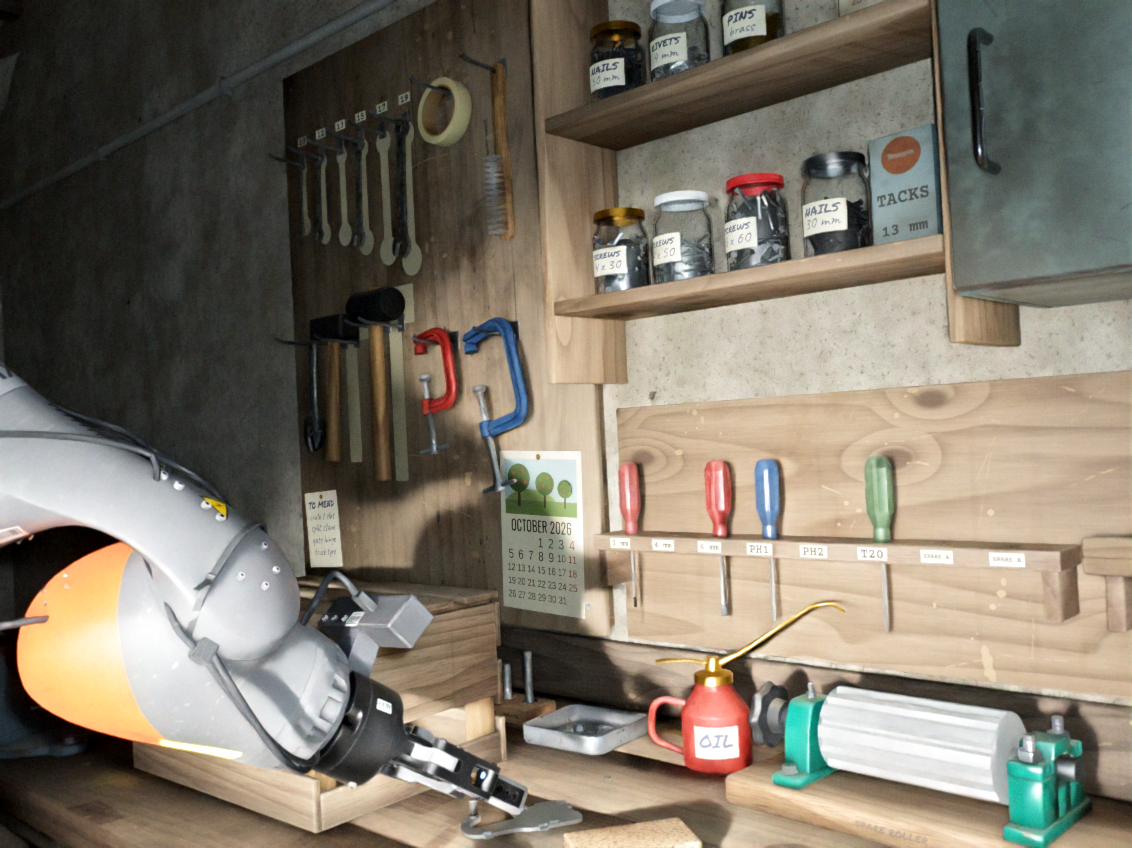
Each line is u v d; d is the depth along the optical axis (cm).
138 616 63.1
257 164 212.0
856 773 104.4
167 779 122.9
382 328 173.3
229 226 220.3
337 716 71.8
